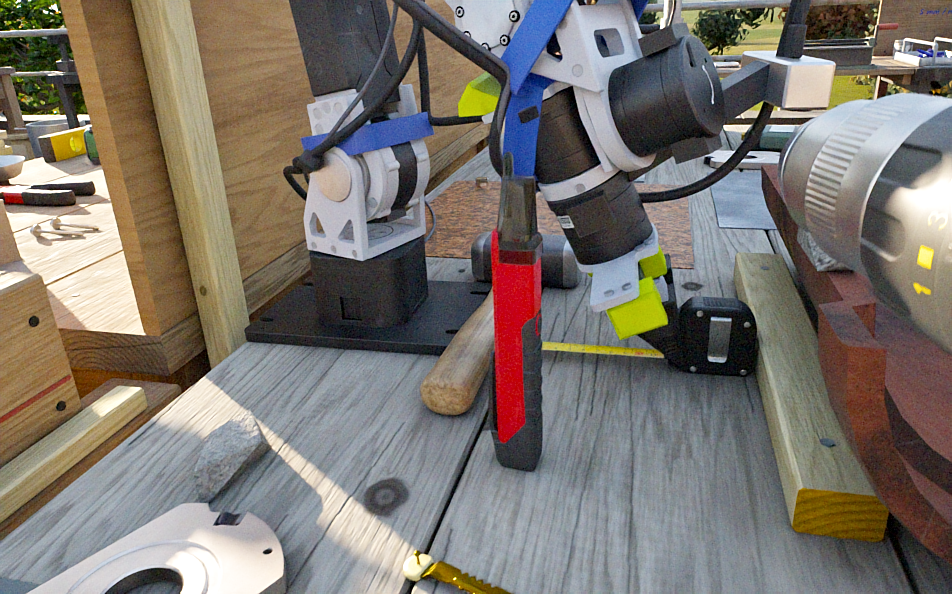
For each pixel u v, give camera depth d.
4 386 0.471
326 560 0.331
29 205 1.056
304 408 0.460
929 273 0.126
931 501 0.292
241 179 0.699
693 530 0.340
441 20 0.367
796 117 3.579
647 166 0.429
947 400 0.393
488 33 0.396
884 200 0.139
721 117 0.391
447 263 0.711
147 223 0.573
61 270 0.770
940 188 0.125
